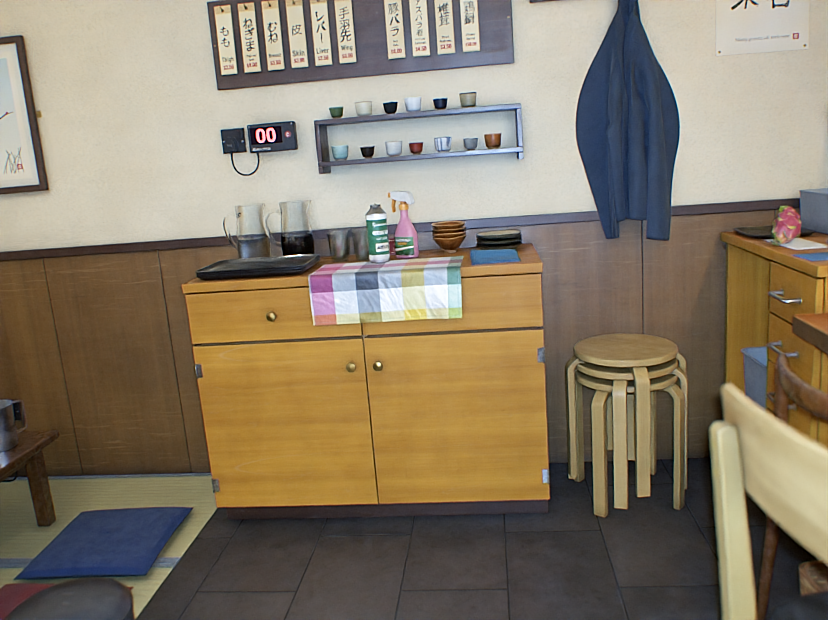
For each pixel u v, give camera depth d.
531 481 2.256
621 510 2.324
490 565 2.075
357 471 2.305
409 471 2.288
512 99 2.446
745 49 2.340
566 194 2.497
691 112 2.400
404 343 2.198
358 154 2.535
